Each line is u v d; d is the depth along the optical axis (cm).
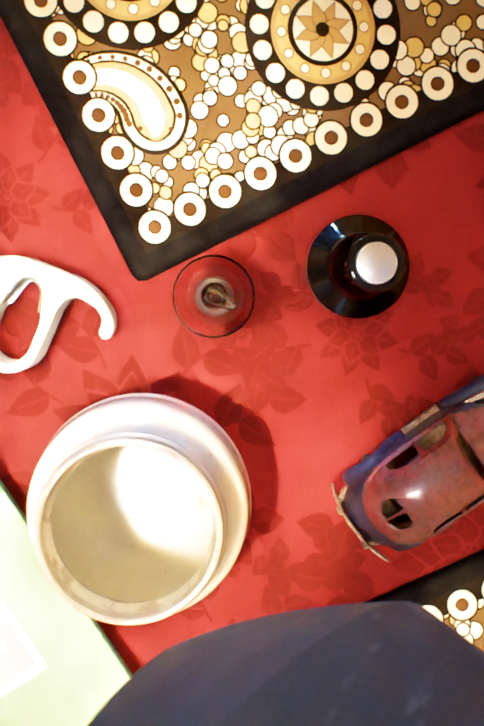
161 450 40.0
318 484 52.0
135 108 49.5
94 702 50.6
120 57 49.2
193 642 13.1
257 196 50.0
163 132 49.6
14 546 49.9
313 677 10.8
